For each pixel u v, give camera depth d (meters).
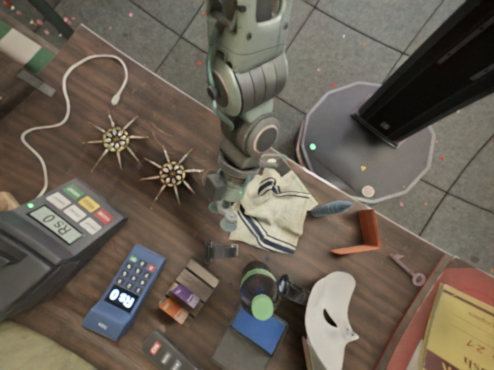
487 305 0.552
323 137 1.168
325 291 0.554
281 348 0.569
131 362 0.569
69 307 0.588
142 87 0.667
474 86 0.786
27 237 0.505
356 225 0.608
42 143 0.645
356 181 1.135
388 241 0.602
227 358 0.565
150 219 0.614
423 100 0.894
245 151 0.358
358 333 0.573
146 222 0.613
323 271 0.593
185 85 1.490
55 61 0.676
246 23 0.235
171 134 0.647
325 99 1.195
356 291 0.586
